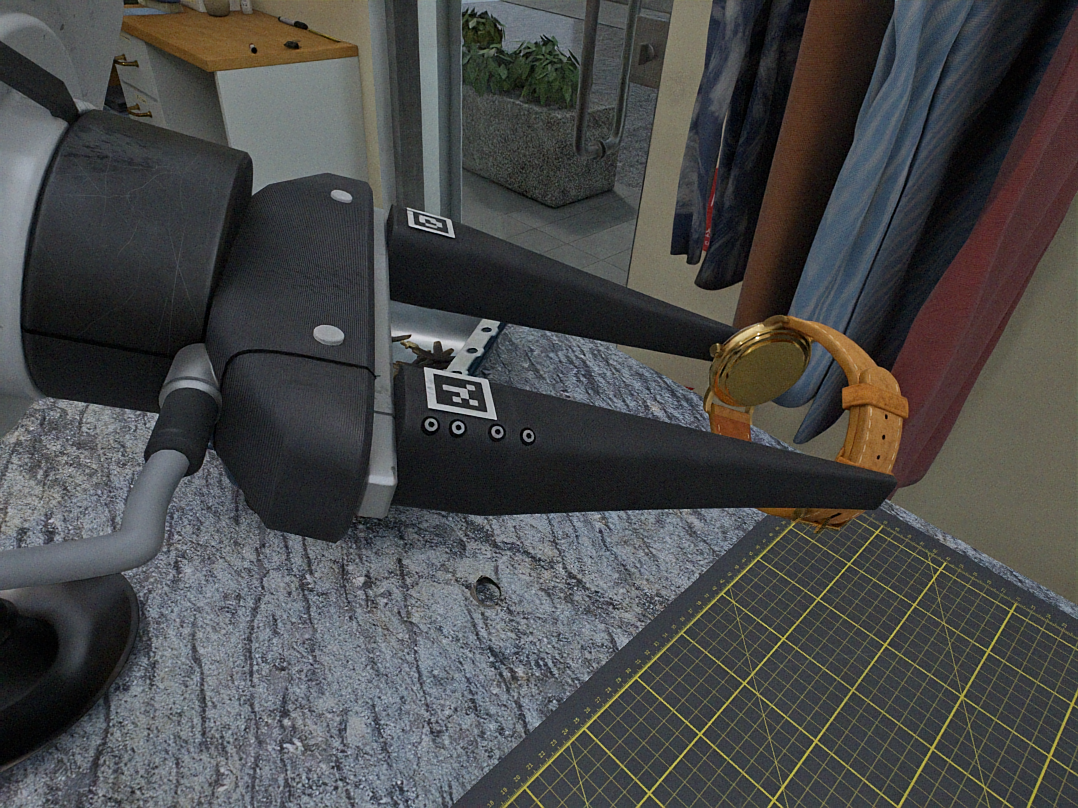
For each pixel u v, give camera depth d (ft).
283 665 1.475
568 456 0.465
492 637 1.558
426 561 1.716
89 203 0.415
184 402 0.395
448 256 0.665
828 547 1.826
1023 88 2.534
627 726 1.406
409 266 0.663
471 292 0.691
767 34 2.196
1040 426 3.521
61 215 0.409
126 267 0.421
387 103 6.554
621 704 1.442
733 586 1.704
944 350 2.089
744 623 1.620
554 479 0.473
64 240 0.409
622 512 1.891
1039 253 2.647
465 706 1.427
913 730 1.442
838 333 0.701
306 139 6.386
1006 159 1.989
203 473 1.911
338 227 0.572
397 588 1.647
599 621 1.610
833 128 2.100
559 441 0.459
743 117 2.458
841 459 0.636
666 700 1.456
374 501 0.405
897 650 1.591
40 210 0.406
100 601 1.557
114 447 1.972
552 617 1.610
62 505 1.791
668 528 1.855
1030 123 1.871
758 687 1.494
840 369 2.493
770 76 2.267
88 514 1.772
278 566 1.678
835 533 1.868
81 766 1.297
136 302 0.427
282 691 1.430
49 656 1.444
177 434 0.374
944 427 3.422
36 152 0.410
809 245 2.412
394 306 2.474
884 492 0.626
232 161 0.472
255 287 0.453
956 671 1.559
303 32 6.578
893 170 1.961
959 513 3.990
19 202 0.400
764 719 1.438
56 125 0.426
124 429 2.034
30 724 1.343
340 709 1.407
